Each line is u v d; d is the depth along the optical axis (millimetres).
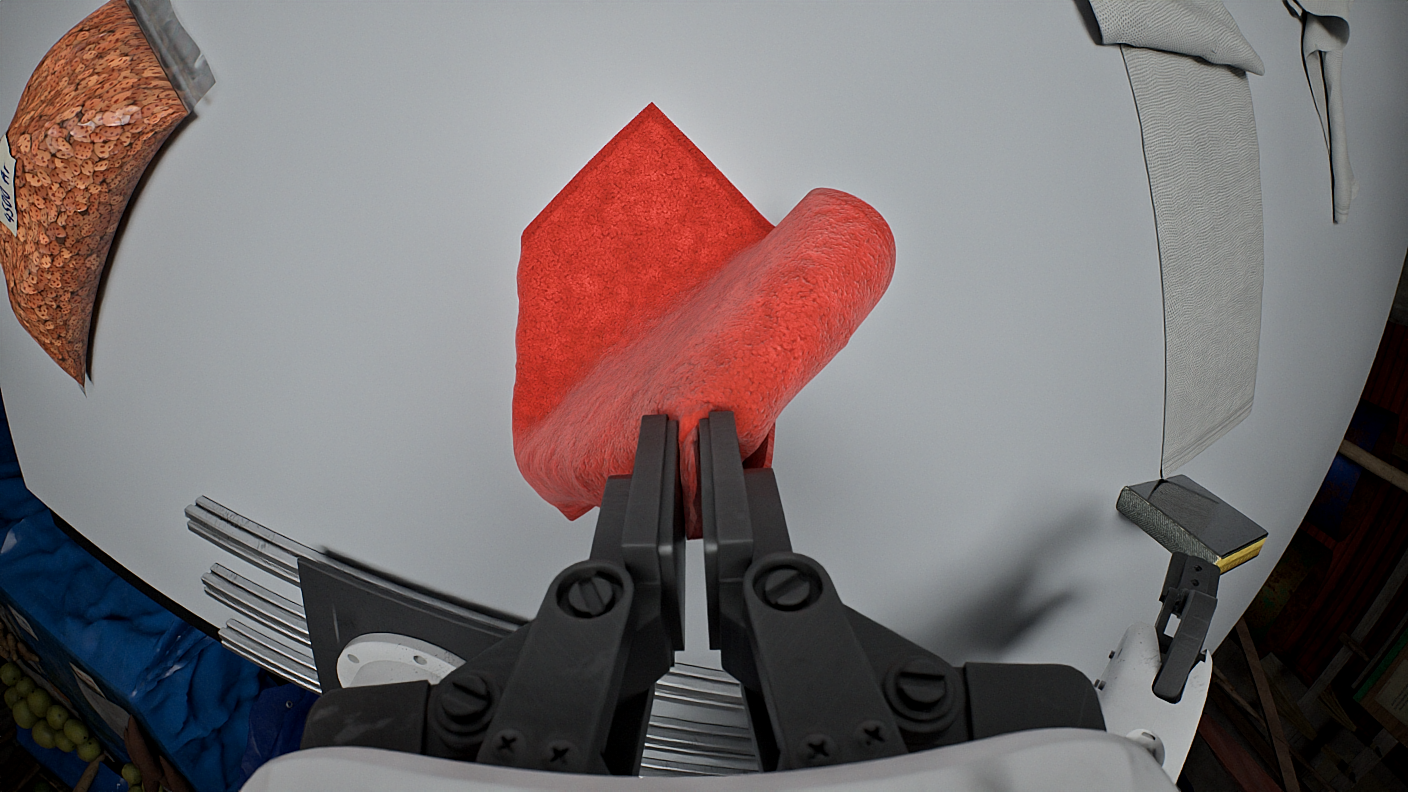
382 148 176
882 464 251
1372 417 684
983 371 234
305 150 171
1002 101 181
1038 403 243
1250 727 1023
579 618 58
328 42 152
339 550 255
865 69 177
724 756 318
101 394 201
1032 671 51
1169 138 181
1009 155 192
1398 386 965
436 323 209
